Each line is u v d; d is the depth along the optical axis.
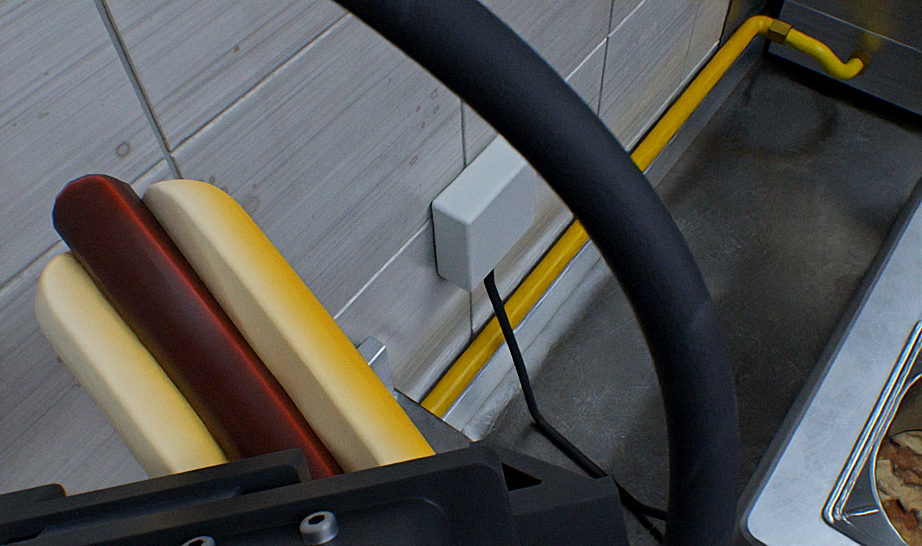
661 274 0.065
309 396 0.214
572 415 0.825
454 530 0.145
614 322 0.886
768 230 0.954
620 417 0.822
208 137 0.365
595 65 0.705
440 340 0.716
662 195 0.987
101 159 0.322
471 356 0.739
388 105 0.472
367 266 0.543
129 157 0.333
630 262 0.065
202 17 0.329
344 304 0.543
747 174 1.004
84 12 0.285
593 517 0.173
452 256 0.601
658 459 0.796
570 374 0.851
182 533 0.145
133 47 0.309
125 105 0.319
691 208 0.975
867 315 0.577
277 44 0.372
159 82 0.327
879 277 0.596
